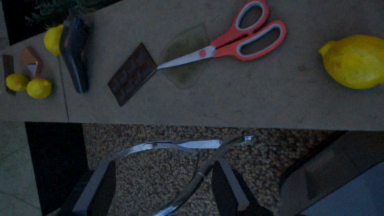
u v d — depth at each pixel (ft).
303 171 1.932
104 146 3.898
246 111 0.938
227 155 2.649
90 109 1.516
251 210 0.257
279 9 0.810
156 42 1.128
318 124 0.804
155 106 1.202
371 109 0.717
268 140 2.362
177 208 0.306
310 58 0.784
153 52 1.149
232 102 0.965
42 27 3.514
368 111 0.722
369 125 0.727
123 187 3.804
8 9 3.094
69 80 1.591
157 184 3.355
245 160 2.538
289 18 0.798
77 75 1.364
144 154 3.398
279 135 2.294
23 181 3.243
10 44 3.111
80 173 4.107
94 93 1.464
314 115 0.806
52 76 1.703
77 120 1.621
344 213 1.257
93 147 4.079
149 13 1.121
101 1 2.145
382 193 1.150
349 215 1.245
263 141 2.392
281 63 0.836
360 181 1.192
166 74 1.128
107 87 1.385
